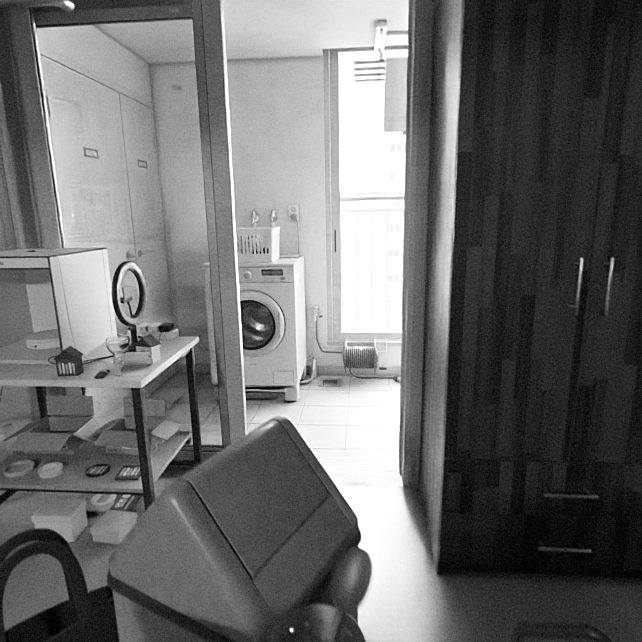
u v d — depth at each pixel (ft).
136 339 6.398
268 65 10.989
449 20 4.869
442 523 5.374
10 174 6.862
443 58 5.223
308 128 11.226
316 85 11.000
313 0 7.995
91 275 6.440
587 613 5.039
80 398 7.094
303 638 1.754
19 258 5.585
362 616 5.052
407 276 6.811
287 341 10.392
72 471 6.140
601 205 4.479
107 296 6.846
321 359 12.492
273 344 10.279
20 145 7.062
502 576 5.567
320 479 3.235
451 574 5.611
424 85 6.103
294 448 3.235
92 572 5.744
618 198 4.453
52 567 5.838
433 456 5.890
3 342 6.599
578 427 4.987
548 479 5.147
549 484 5.159
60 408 7.133
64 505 6.420
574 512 5.208
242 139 11.408
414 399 7.073
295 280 10.196
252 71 11.047
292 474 3.086
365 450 8.550
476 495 5.261
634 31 4.139
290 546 2.752
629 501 5.126
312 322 12.286
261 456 3.002
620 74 4.222
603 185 4.438
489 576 5.570
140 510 6.933
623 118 4.298
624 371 4.814
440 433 5.373
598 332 4.748
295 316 10.250
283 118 11.223
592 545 5.280
